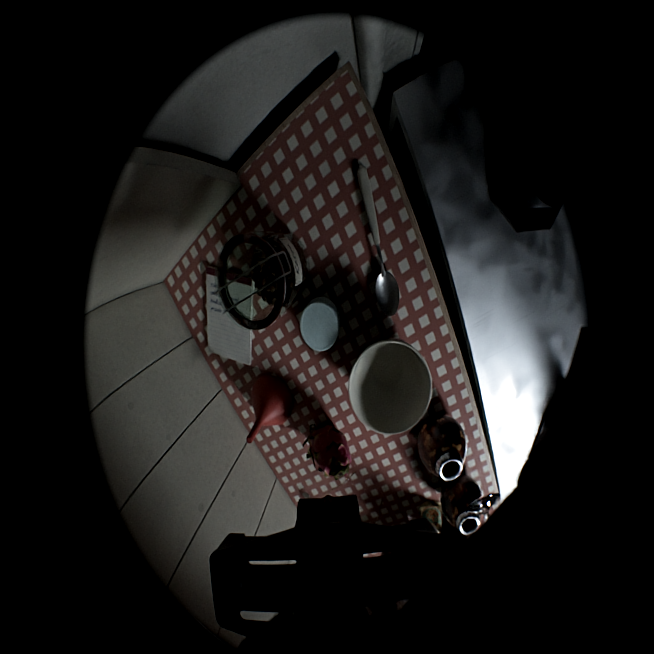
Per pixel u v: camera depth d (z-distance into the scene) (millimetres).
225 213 402
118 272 303
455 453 377
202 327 483
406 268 383
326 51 302
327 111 330
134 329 373
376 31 266
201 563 339
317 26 245
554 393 532
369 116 324
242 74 250
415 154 439
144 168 199
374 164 344
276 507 540
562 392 58
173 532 319
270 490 543
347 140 339
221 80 236
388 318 413
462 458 384
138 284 387
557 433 53
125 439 303
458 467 384
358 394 425
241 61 230
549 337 495
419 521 149
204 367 495
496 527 61
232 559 123
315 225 386
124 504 268
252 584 135
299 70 308
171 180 249
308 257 403
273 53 250
